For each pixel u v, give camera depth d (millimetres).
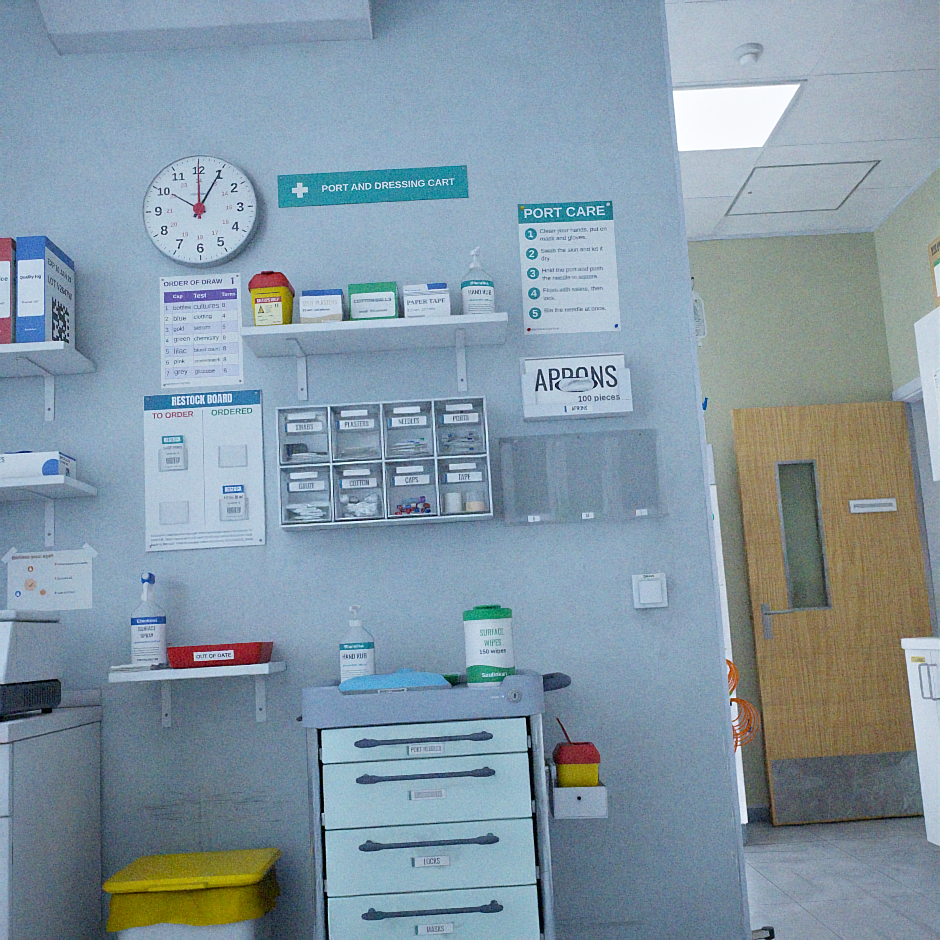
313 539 2726
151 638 2587
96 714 2610
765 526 5556
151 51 2923
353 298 2693
